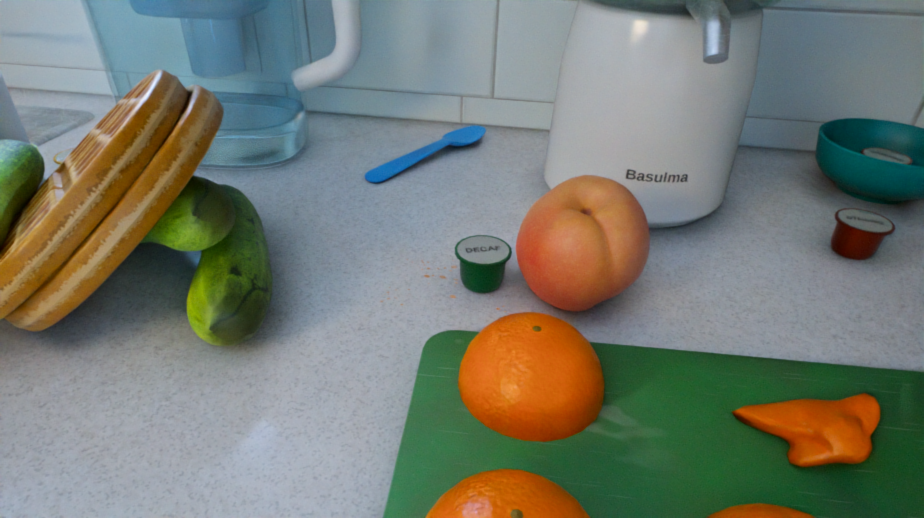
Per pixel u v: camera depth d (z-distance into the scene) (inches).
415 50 23.82
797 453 10.10
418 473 10.02
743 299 14.95
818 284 15.54
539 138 23.89
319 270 15.84
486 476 8.64
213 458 10.75
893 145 20.85
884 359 13.15
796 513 8.12
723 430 10.86
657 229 17.86
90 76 27.43
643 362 12.35
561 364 10.53
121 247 11.25
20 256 10.62
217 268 12.78
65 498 10.03
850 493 9.78
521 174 21.02
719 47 12.27
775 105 22.32
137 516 9.77
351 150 22.67
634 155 16.15
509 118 24.63
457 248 14.80
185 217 12.10
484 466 10.15
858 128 21.05
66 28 26.31
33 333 13.58
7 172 14.09
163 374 12.52
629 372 12.10
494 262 14.27
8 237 13.23
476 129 23.87
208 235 12.45
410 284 15.34
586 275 12.78
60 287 11.22
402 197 19.44
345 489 10.24
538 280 13.48
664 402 11.42
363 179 20.55
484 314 14.33
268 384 12.31
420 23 23.19
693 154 16.02
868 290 15.34
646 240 13.20
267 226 17.77
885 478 10.04
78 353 13.03
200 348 13.21
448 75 24.12
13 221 14.85
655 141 15.81
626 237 12.74
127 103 13.41
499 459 10.27
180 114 12.50
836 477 10.04
